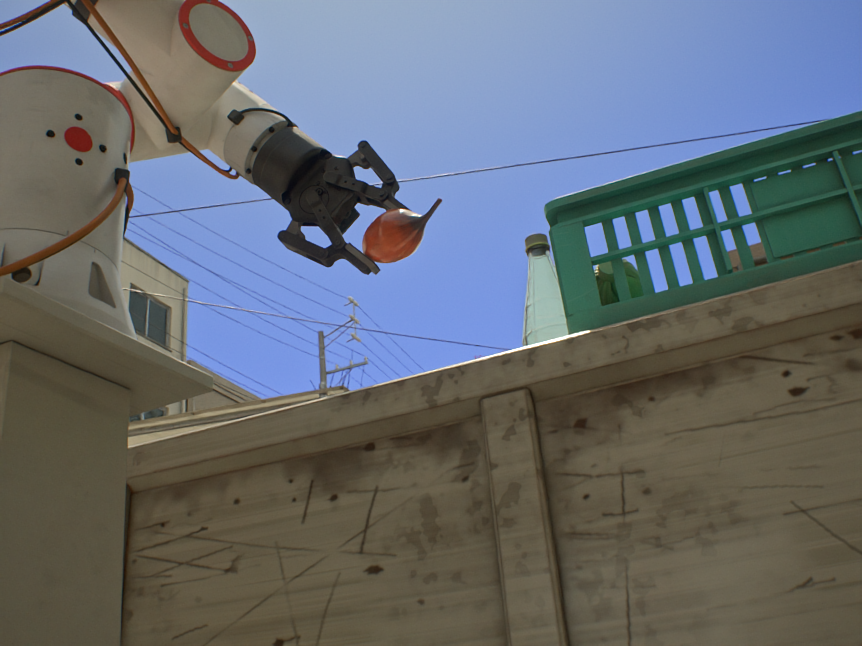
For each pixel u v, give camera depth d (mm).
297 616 630
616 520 564
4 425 450
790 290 570
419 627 588
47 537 455
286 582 647
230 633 647
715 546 530
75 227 536
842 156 693
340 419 677
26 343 478
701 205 727
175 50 711
